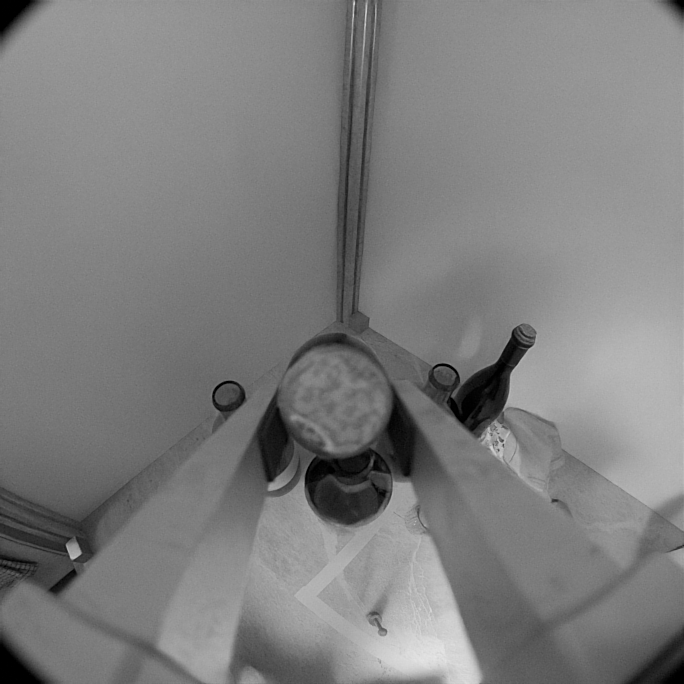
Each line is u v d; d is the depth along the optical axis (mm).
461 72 262
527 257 369
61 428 252
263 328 532
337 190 488
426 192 422
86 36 79
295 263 510
